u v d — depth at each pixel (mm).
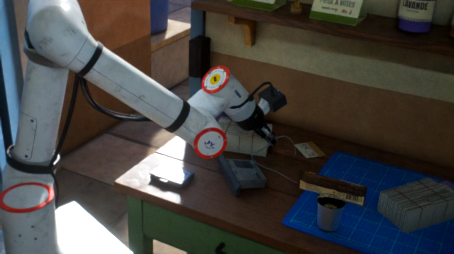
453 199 1489
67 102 3227
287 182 1640
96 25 3288
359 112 1839
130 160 3296
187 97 4124
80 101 3324
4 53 2564
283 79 1925
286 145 1840
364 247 1386
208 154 1328
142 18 3670
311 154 1783
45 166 1358
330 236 1418
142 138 3540
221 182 1626
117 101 3647
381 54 1735
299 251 1387
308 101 1911
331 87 1853
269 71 1939
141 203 1632
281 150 1809
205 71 2022
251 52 1945
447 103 1697
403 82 1736
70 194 2972
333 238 1412
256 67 1958
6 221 1252
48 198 1279
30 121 1317
